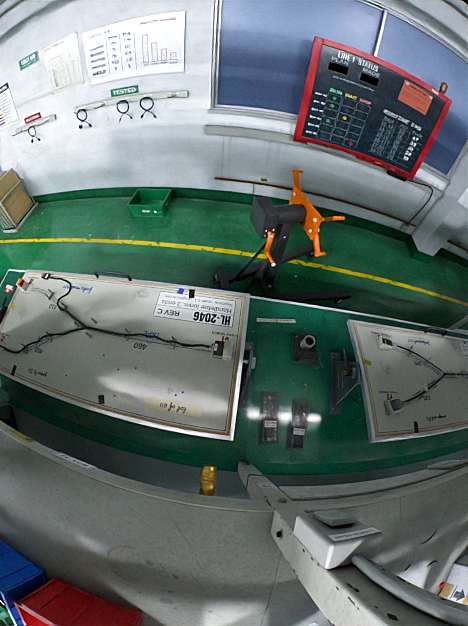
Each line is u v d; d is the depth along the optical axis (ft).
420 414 1.898
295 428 2.406
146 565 0.602
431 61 1.849
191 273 6.515
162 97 4.611
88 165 6.717
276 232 4.438
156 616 0.427
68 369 2.087
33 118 4.397
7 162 5.787
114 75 3.778
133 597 0.483
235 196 7.793
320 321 3.081
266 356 2.830
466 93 2.019
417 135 3.957
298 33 2.707
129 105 4.804
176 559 0.637
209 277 6.482
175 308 2.470
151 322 2.383
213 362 2.234
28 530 0.556
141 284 2.586
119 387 2.061
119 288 2.548
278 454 2.314
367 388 2.116
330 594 0.221
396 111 3.618
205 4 2.012
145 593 0.510
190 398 2.068
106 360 2.169
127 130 5.601
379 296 6.565
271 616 0.459
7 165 5.925
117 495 0.759
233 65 3.881
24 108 3.893
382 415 1.914
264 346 2.886
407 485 0.934
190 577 0.591
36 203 7.963
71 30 1.900
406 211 6.714
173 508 0.760
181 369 2.185
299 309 3.146
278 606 0.498
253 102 4.882
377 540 0.307
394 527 0.678
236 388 2.133
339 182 6.549
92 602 0.373
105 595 0.455
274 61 3.632
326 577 0.272
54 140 5.492
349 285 6.660
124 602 0.452
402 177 5.336
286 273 6.692
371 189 6.428
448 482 0.751
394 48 2.109
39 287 2.507
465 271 7.763
